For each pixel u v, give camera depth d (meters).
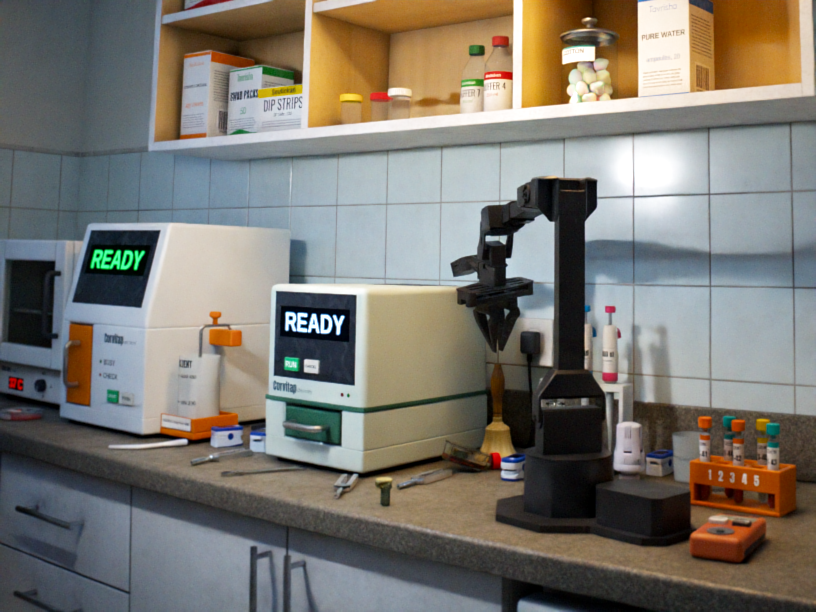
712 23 1.755
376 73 2.222
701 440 1.483
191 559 1.623
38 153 2.823
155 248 1.995
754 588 1.077
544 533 1.310
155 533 1.682
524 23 1.769
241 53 2.552
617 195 1.901
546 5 1.833
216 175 2.567
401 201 2.203
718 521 1.243
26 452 1.892
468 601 1.305
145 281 1.977
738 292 1.744
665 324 1.817
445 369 1.812
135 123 2.794
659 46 1.708
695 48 1.692
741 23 1.789
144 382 1.921
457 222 2.109
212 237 2.081
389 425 1.683
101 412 1.991
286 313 1.764
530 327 1.953
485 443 1.810
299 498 1.478
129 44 2.852
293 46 2.444
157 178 2.708
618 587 1.159
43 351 2.232
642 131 1.868
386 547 1.361
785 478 1.409
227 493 1.552
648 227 1.857
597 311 1.899
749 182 1.755
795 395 1.667
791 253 1.698
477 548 1.277
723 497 1.490
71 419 2.053
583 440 1.414
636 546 1.249
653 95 1.706
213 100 2.325
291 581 1.489
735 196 1.767
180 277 2.008
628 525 1.284
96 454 1.762
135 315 1.959
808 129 1.705
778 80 1.738
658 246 1.842
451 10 2.046
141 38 2.821
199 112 2.325
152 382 1.935
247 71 2.303
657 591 1.131
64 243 2.224
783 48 1.739
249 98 2.287
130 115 2.812
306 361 1.717
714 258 1.777
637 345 1.844
